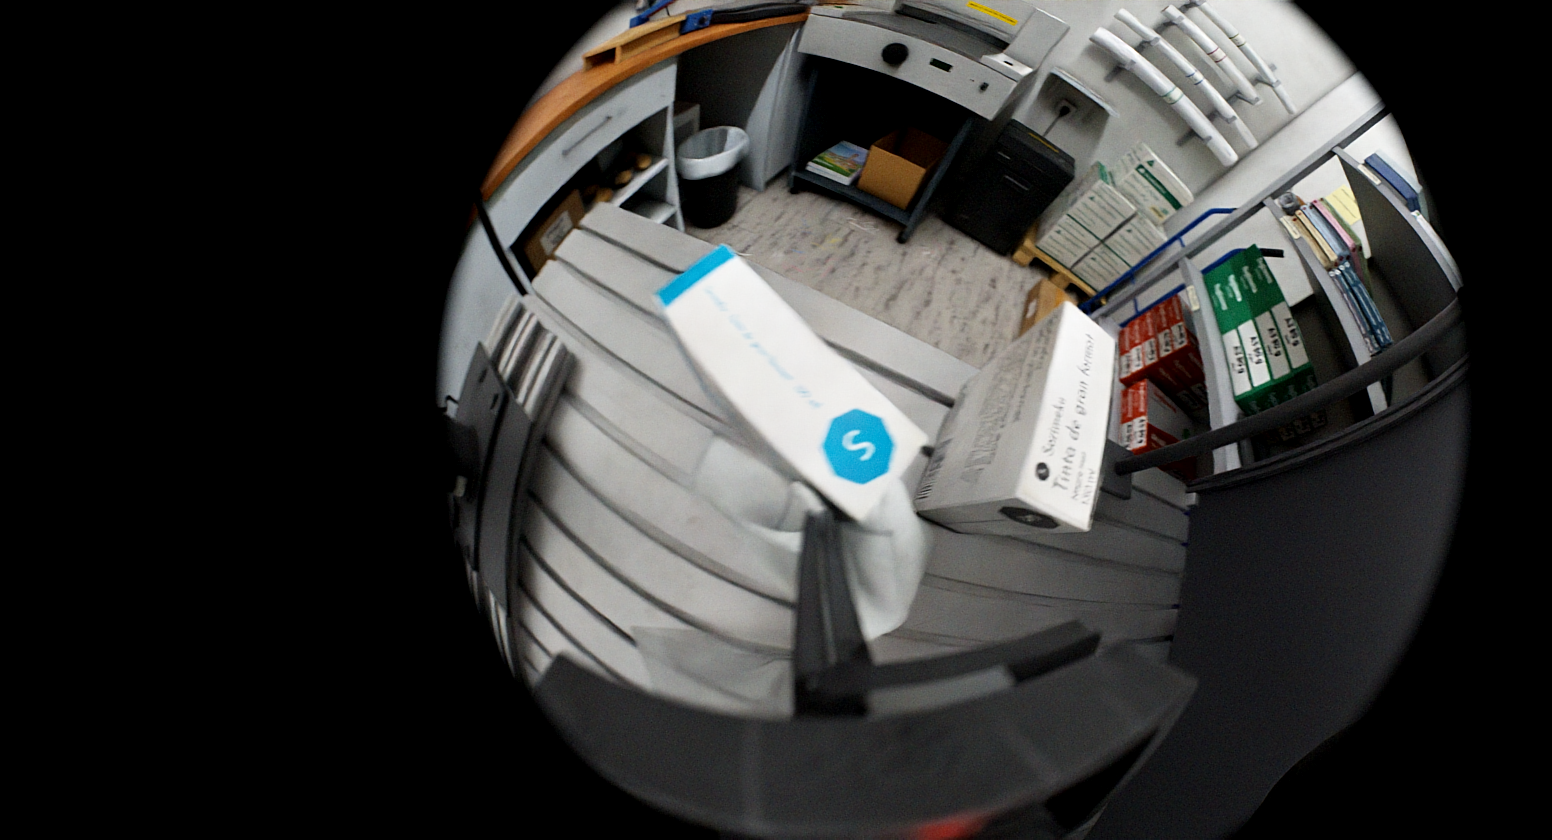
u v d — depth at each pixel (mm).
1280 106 527
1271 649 183
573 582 96
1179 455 278
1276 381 457
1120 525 361
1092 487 150
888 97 1243
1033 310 1507
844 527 174
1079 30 758
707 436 199
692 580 160
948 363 311
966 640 242
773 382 122
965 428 233
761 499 202
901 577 222
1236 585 289
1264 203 457
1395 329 254
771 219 1173
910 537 220
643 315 201
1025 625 257
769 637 171
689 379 203
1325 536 192
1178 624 338
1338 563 155
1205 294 693
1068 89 1088
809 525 92
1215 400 517
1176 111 946
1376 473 140
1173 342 793
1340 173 361
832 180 1209
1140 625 313
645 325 192
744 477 199
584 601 101
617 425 162
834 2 659
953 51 588
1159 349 838
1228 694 194
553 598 73
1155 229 1305
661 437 180
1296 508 252
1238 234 977
